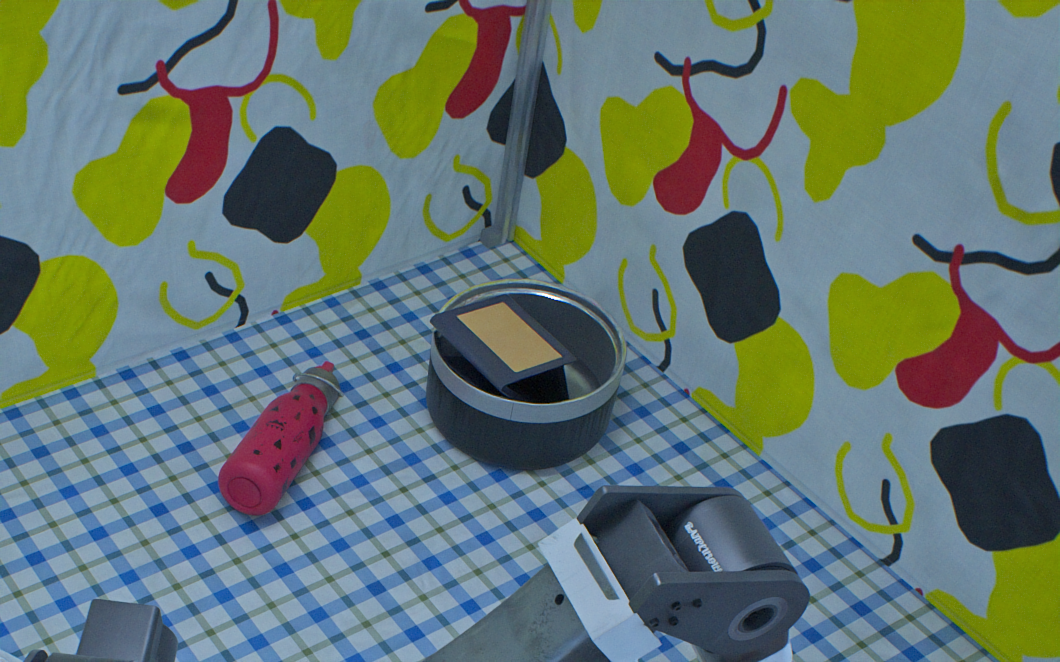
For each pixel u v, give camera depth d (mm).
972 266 1132
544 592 766
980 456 1201
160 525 1319
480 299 1433
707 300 1409
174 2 1209
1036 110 1036
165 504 1337
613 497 753
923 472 1260
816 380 1325
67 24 1167
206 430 1408
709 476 1413
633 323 1524
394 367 1492
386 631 1252
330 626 1252
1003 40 1037
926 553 1297
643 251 1462
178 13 1218
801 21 1180
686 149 1350
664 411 1473
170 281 1418
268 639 1237
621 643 741
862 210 1202
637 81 1371
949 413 1210
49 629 1228
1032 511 1179
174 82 1262
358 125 1419
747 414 1426
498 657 774
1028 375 1129
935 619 1305
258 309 1517
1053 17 1000
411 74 1414
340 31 1328
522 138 1549
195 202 1367
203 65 1267
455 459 1405
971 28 1054
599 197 1488
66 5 1156
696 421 1466
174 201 1352
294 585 1281
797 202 1259
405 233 1567
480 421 1349
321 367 1413
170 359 1475
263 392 1451
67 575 1270
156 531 1313
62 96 1209
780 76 1220
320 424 1362
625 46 1367
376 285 1582
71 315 1376
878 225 1194
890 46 1118
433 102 1457
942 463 1238
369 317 1544
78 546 1294
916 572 1317
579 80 1443
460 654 791
